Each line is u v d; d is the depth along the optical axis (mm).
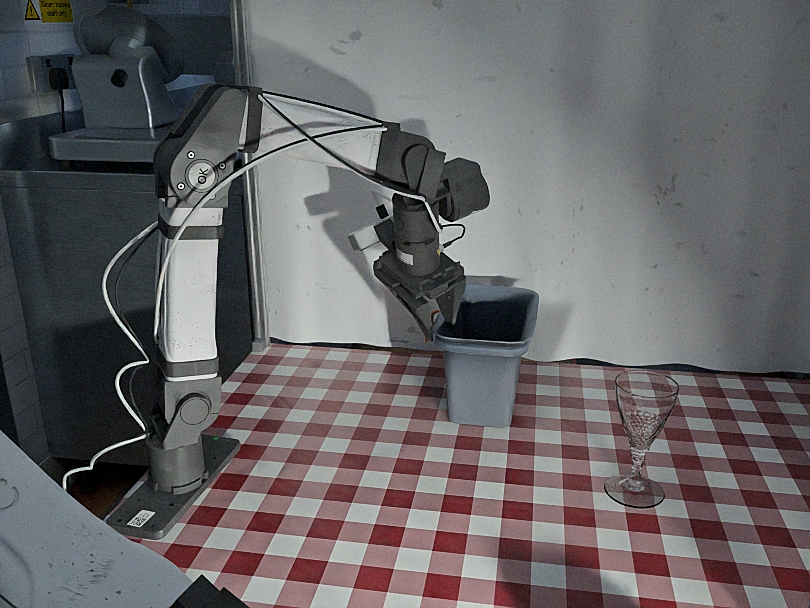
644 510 870
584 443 1007
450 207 953
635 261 1172
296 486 917
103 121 1906
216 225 811
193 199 777
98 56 1854
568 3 1066
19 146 1836
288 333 1321
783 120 1077
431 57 1126
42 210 1796
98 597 267
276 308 1317
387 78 1144
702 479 928
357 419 1069
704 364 1220
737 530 836
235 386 1166
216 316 1811
